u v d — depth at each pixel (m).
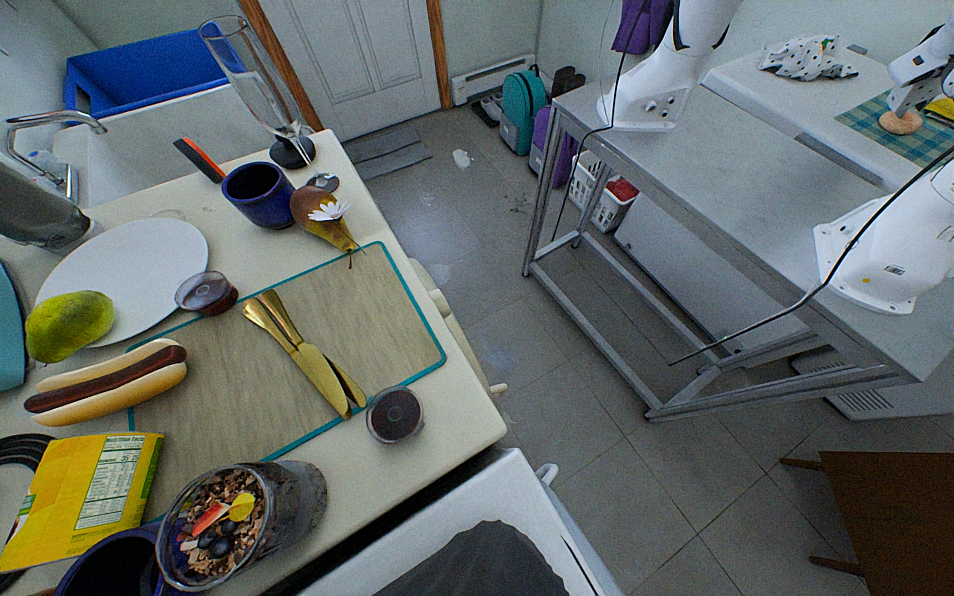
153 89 1.130
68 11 1.155
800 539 1.092
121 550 0.261
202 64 1.143
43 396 0.312
